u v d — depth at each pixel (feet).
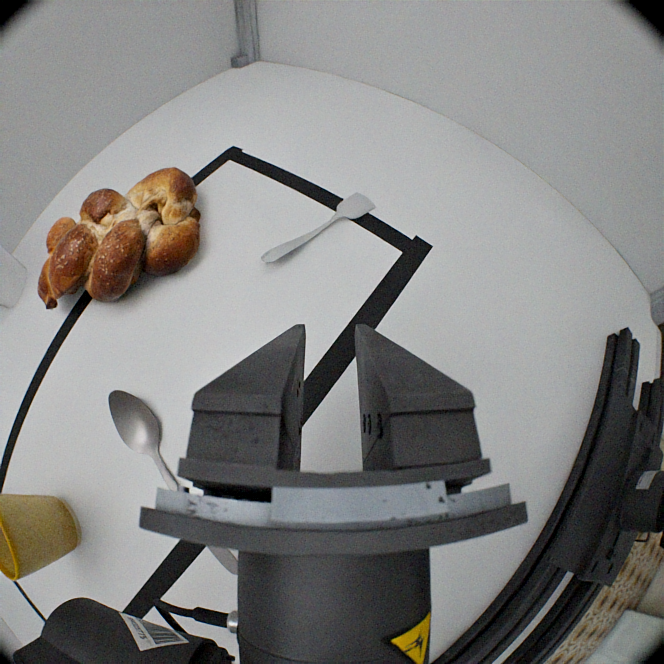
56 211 0.930
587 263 0.940
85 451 0.649
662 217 0.606
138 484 0.641
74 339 0.751
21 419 0.643
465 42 0.705
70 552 0.482
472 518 0.175
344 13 0.825
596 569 0.403
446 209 0.946
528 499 0.662
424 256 0.876
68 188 0.979
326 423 0.723
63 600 0.421
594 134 0.657
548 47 0.459
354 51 1.061
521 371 0.780
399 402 0.241
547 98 0.700
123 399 0.659
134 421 0.682
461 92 0.985
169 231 0.723
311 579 0.167
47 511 0.452
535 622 0.490
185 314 0.792
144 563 0.563
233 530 0.173
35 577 0.420
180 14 0.687
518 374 0.777
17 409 0.652
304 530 0.186
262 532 0.174
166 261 0.739
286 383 0.279
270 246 0.865
